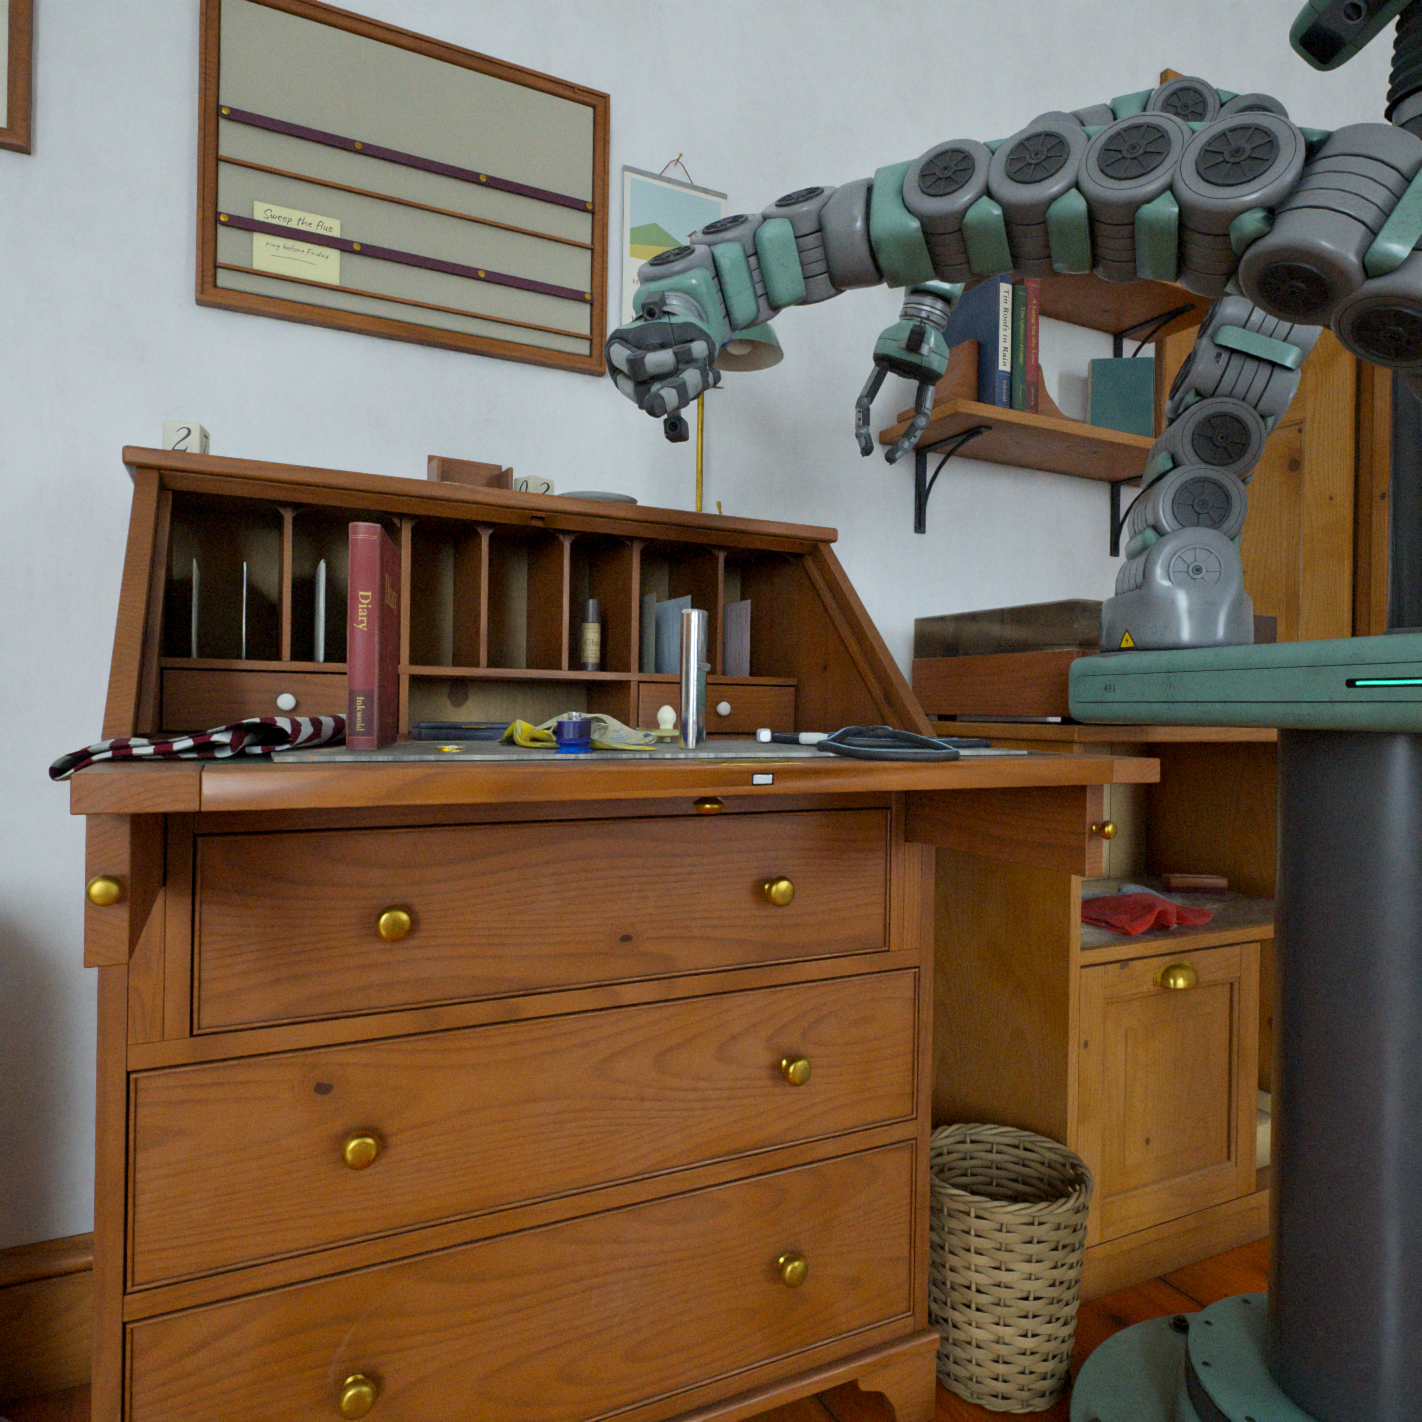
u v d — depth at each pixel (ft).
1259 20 6.723
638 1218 3.001
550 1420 2.878
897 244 2.794
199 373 3.810
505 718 4.255
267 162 3.872
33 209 3.562
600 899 2.936
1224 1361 3.153
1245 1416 2.907
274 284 3.887
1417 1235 2.753
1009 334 4.930
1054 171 2.527
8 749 3.542
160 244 3.746
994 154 2.645
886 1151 3.429
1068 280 5.339
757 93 4.931
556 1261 2.883
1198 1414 3.063
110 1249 2.364
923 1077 3.493
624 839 2.970
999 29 5.656
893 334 3.834
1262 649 2.884
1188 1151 4.434
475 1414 2.777
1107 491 6.089
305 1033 2.559
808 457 5.087
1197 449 3.452
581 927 2.909
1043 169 2.547
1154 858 6.053
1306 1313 2.932
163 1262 2.421
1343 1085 2.849
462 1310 2.758
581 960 2.910
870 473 5.267
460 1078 2.750
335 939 2.597
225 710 3.262
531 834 2.838
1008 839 2.988
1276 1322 3.061
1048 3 5.829
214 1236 2.472
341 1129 2.607
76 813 1.480
